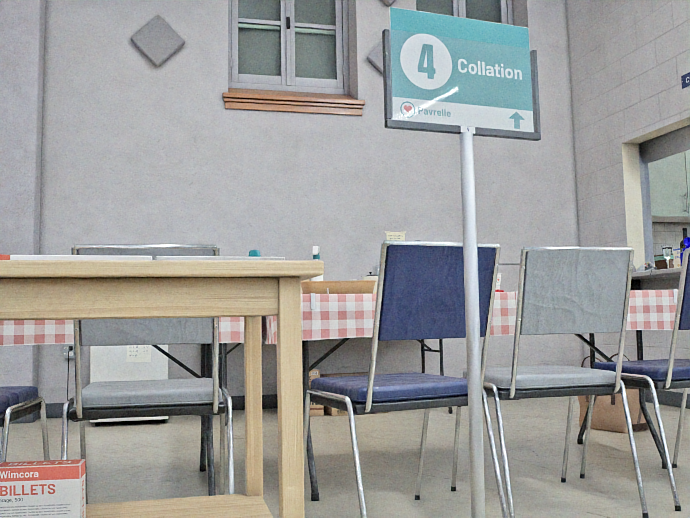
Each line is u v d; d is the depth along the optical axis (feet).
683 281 7.548
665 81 15.942
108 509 4.548
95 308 3.301
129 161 16.665
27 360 15.094
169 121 16.970
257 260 3.583
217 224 17.052
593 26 18.668
